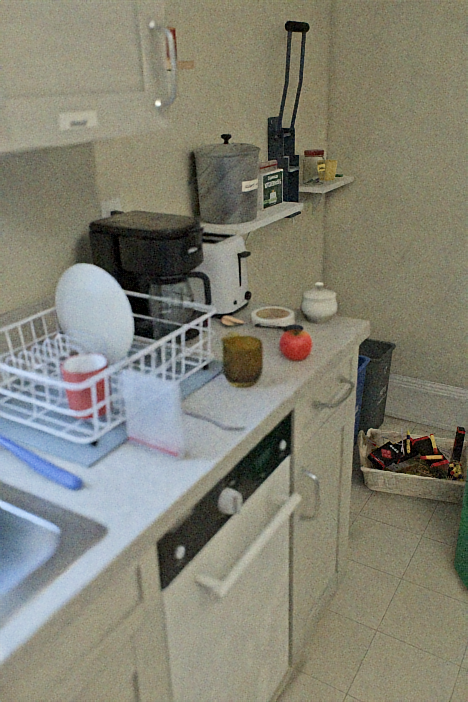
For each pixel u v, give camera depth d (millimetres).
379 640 1760
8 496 907
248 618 1274
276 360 1315
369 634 1779
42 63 932
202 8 1734
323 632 1790
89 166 1482
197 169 1764
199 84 1787
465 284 2517
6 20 868
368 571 2001
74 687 806
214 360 1310
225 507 1045
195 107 1791
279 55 2137
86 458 984
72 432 1059
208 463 971
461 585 1937
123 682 904
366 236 2660
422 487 2297
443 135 2357
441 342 2659
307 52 2305
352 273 2756
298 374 1250
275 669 1474
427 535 2147
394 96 2398
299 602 1518
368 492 2374
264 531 1134
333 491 1610
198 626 1087
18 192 1323
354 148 2550
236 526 1142
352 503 2317
